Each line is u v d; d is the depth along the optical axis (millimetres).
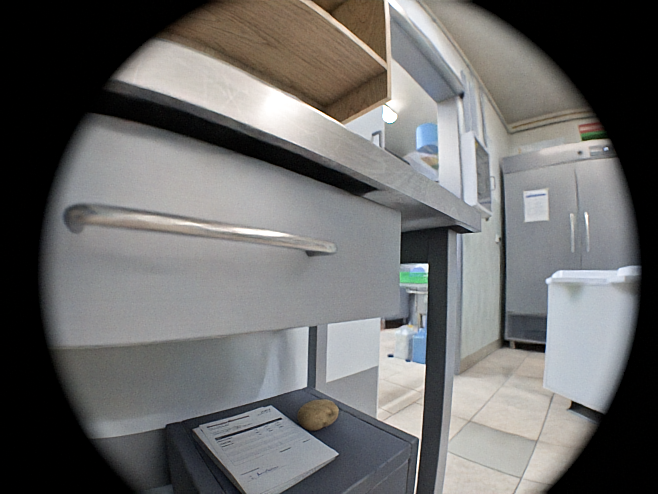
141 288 143
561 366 1150
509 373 1792
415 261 502
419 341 2063
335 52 565
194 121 181
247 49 550
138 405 495
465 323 1881
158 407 523
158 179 149
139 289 142
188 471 332
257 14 452
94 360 443
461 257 1803
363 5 683
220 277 176
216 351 620
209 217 171
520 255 2422
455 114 1845
